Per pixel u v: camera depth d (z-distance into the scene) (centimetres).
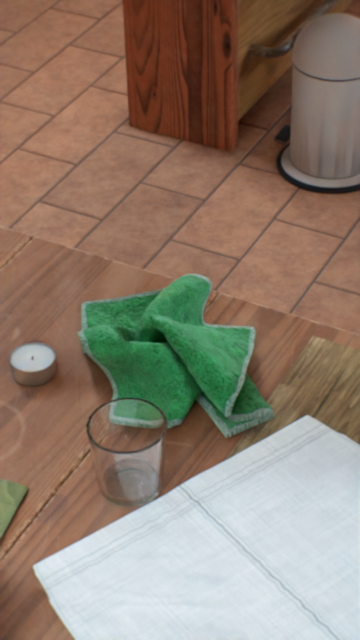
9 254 126.8
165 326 108.2
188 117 281.2
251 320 118.2
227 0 259.9
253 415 107.3
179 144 284.8
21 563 97.0
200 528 98.7
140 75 280.9
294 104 265.2
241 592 94.0
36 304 120.7
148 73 279.6
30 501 101.8
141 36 274.9
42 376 111.6
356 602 93.1
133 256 253.4
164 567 95.9
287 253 252.9
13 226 262.0
